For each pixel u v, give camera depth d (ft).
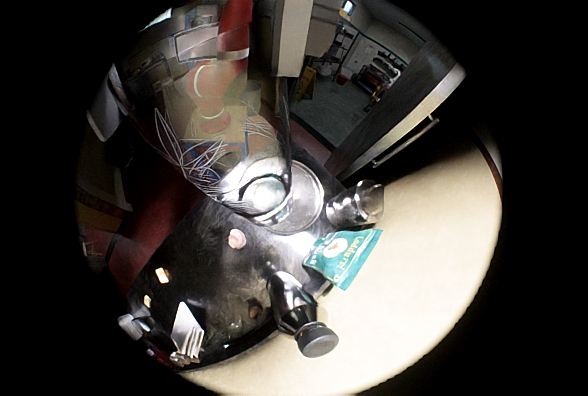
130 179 2.958
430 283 0.255
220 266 1.033
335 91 8.075
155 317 0.447
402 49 3.884
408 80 0.912
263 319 0.910
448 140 0.579
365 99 9.302
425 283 0.287
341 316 0.569
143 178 3.220
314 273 1.189
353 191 1.055
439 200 0.526
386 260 0.697
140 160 3.343
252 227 1.237
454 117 0.461
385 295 0.466
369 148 1.227
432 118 0.576
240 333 0.773
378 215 0.975
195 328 0.507
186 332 0.437
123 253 1.887
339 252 0.797
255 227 1.243
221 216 1.198
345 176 1.796
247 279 1.050
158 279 0.742
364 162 1.405
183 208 3.445
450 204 0.399
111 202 1.490
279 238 1.259
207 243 1.076
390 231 0.885
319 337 0.270
